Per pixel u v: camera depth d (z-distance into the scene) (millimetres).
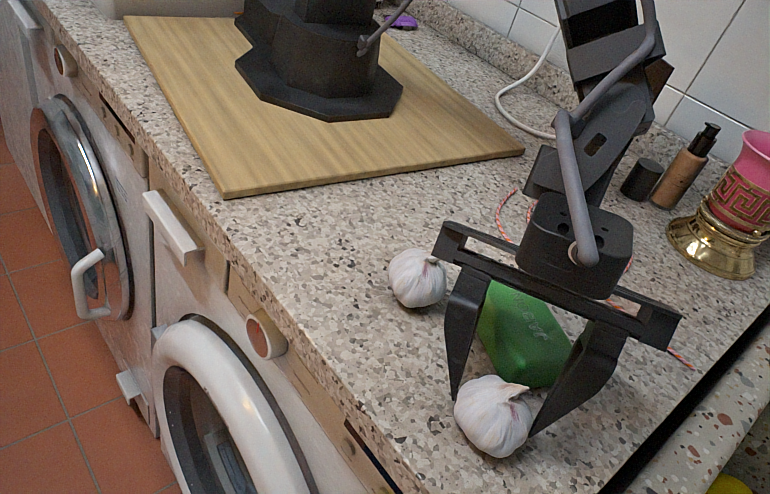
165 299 842
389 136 640
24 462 1114
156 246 804
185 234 642
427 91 765
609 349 327
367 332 418
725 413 468
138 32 696
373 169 578
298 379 542
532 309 431
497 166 669
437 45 955
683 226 625
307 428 567
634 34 308
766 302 577
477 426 343
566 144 233
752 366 523
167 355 733
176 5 773
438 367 408
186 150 545
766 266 635
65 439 1167
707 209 600
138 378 1153
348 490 532
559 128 246
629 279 552
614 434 399
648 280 558
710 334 514
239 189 500
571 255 230
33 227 1600
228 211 489
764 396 496
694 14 705
